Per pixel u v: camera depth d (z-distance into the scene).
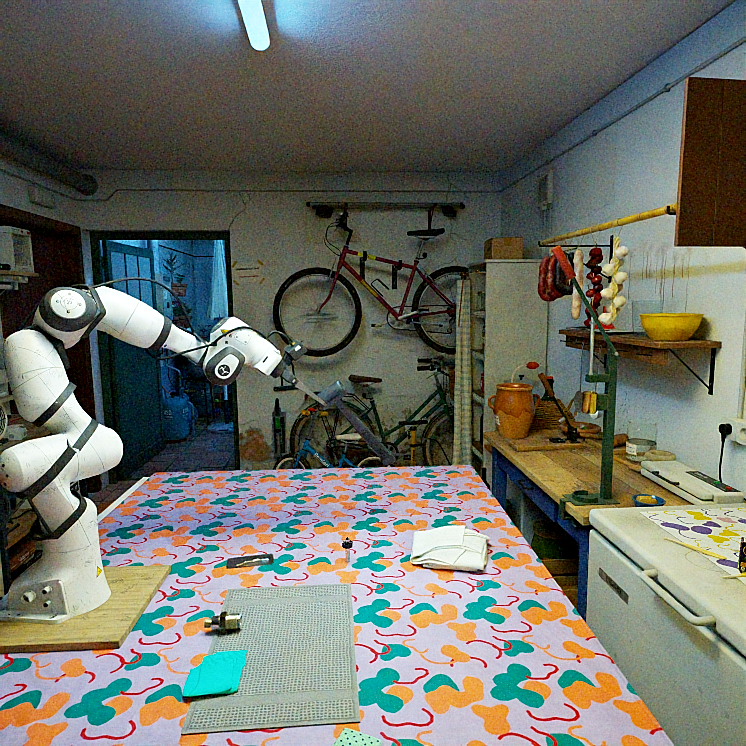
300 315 4.470
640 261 2.512
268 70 2.432
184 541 1.624
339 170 4.328
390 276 4.485
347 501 1.926
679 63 2.216
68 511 1.198
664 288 2.338
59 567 1.210
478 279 3.913
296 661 1.076
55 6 1.904
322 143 3.568
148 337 1.397
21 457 1.127
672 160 2.269
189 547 1.584
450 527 1.538
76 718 0.944
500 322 3.530
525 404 2.685
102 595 1.266
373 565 1.463
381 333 4.541
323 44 2.192
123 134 3.347
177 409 5.898
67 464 1.186
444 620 1.212
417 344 4.576
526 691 0.993
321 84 2.594
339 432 4.622
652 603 1.385
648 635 1.407
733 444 1.961
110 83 2.566
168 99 2.770
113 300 1.352
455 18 2.005
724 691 1.140
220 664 1.057
